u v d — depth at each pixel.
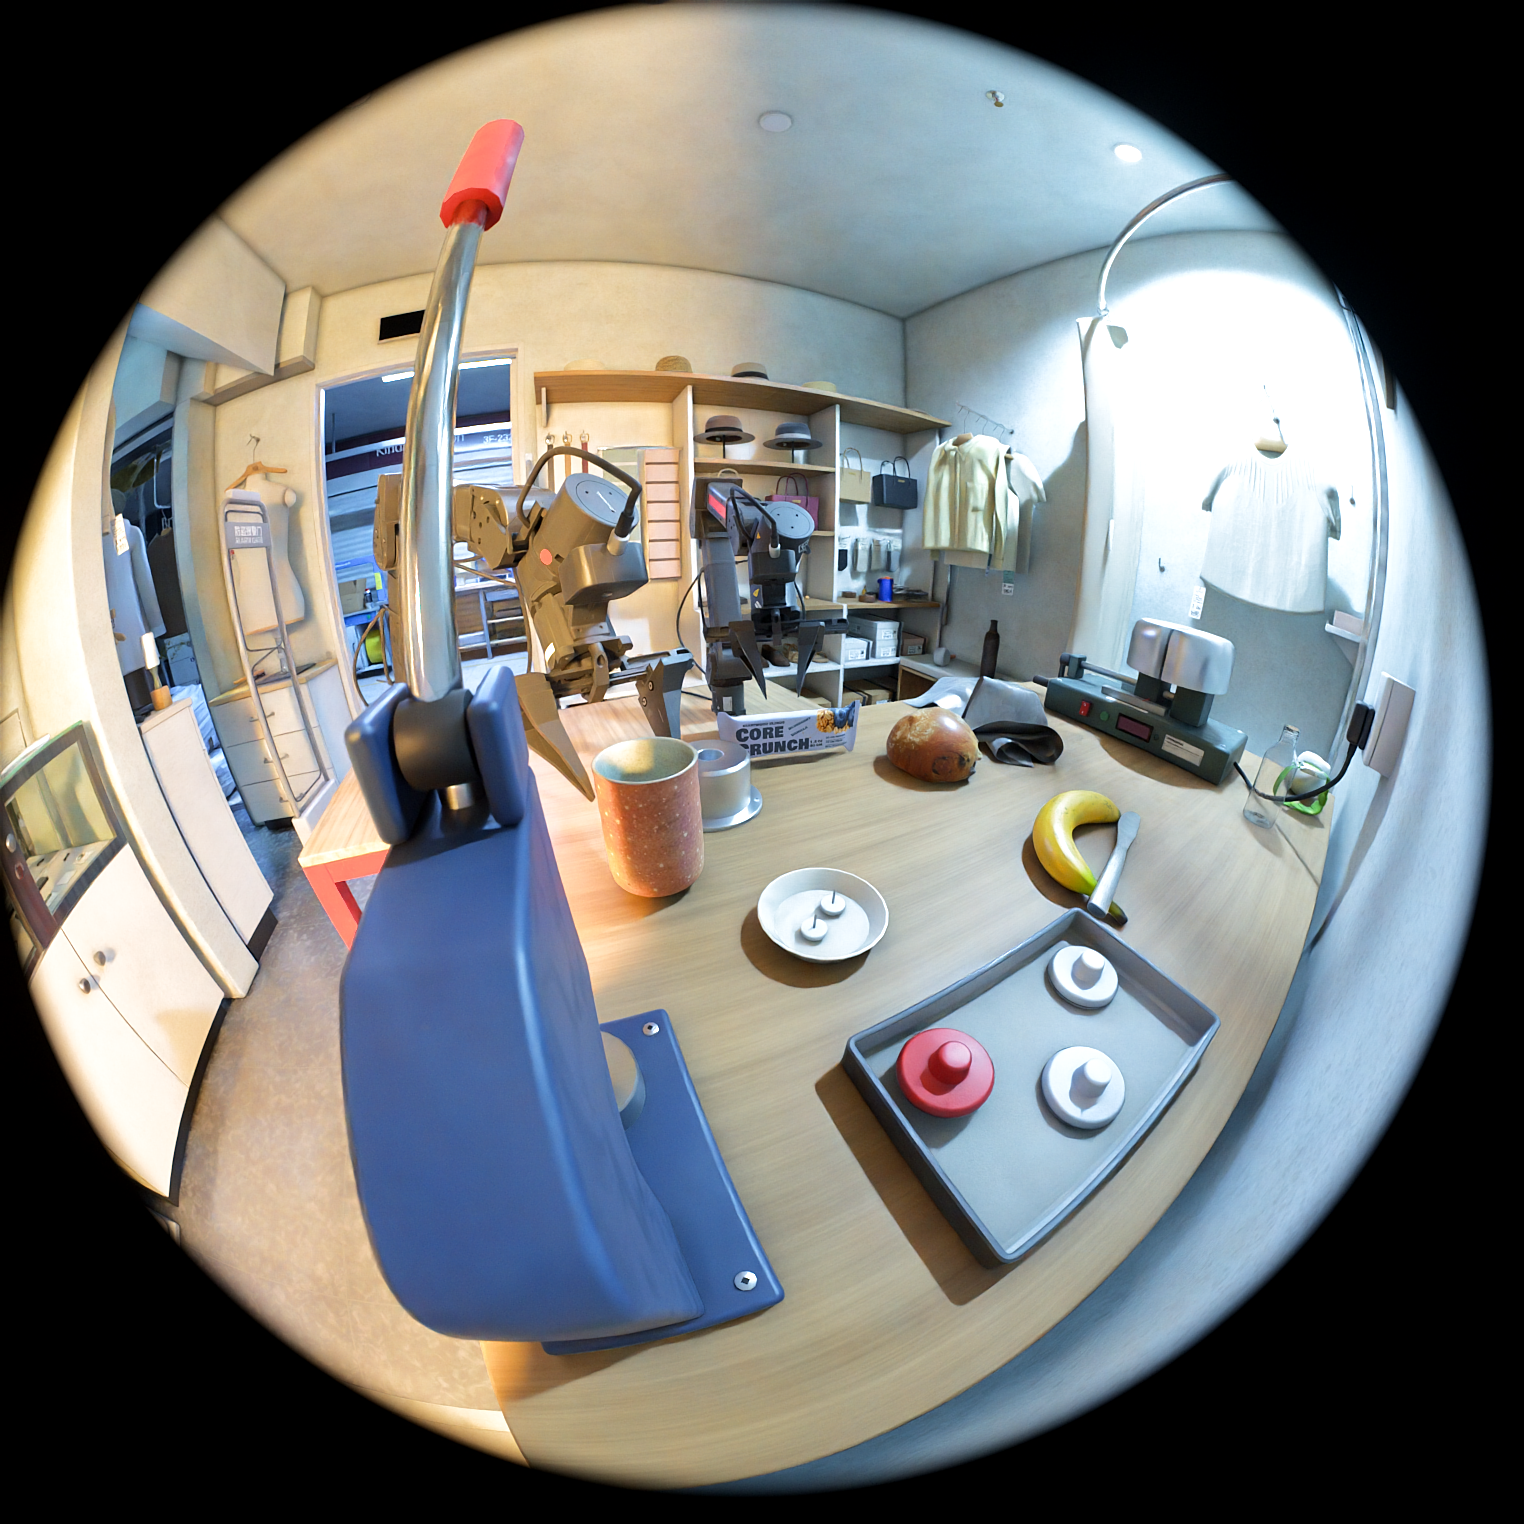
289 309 0.877
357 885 1.361
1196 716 0.455
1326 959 0.148
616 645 0.325
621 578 0.258
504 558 0.321
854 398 1.838
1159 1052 0.158
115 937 0.381
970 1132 0.150
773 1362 0.071
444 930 0.063
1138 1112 0.133
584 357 1.686
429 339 0.078
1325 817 0.309
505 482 4.669
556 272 1.430
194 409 0.817
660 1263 0.062
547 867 0.109
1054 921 0.241
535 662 2.311
